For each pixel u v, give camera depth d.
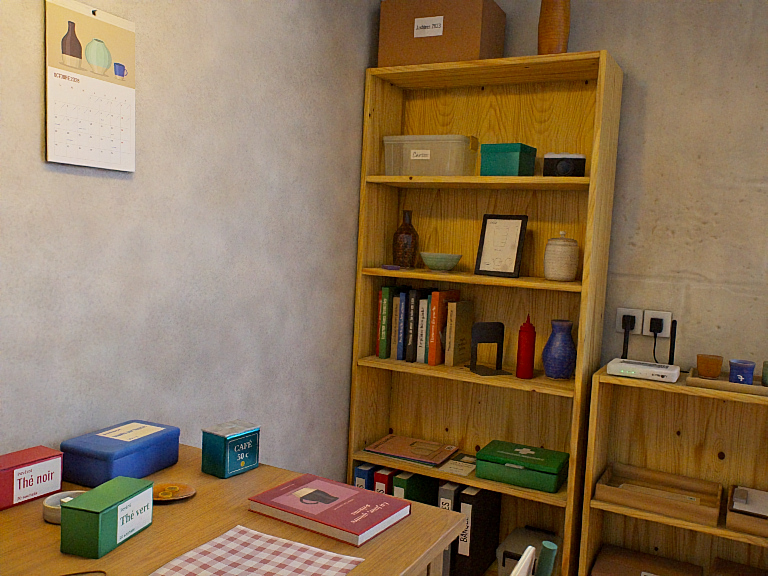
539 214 2.390
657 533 2.264
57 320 1.404
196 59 1.681
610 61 2.052
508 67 2.177
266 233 1.972
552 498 2.143
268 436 2.063
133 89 1.508
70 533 1.053
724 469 2.162
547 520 2.433
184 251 1.697
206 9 1.697
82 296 1.451
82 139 1.405
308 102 2.099
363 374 2.492
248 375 1.955
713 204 2.146
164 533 1.139
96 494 1.100
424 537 1.170
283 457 2.140
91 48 1.410
